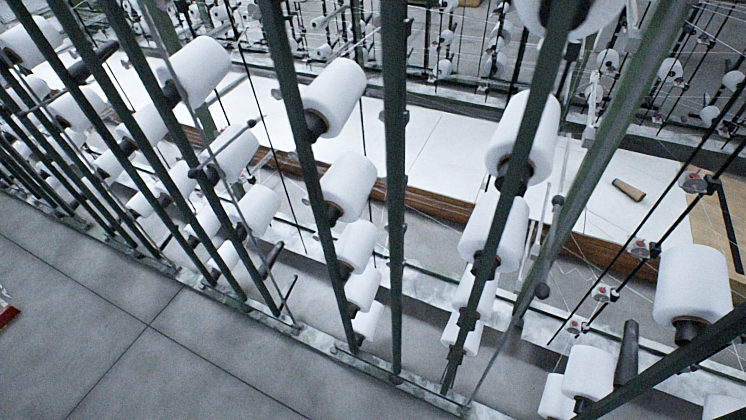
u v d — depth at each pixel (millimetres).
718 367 1332
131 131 979
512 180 535
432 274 1736
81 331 1763
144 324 1773
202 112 1639
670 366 667
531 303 1576
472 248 790
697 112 2717
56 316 1830
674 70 2257
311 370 1575
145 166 2437
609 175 2009
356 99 756
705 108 2424
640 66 772
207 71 864
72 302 1884
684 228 1723
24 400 1540
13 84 1152
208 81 872
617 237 1714
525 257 1618
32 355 1686
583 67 2208
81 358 1666
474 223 791
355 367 1543
